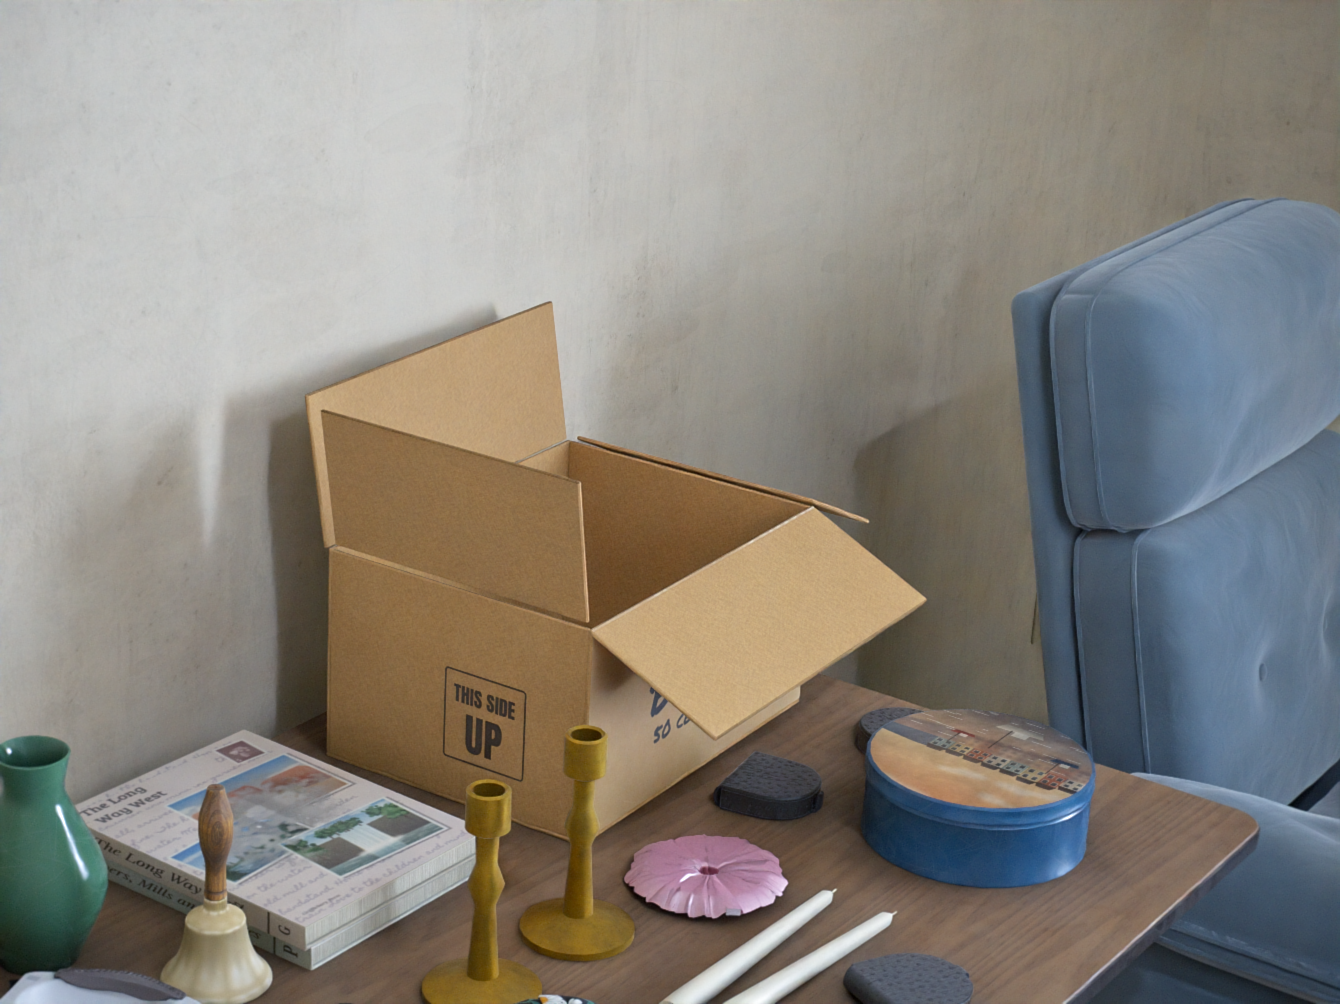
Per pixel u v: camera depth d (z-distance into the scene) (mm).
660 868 2254
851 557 2498
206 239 2278
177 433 2307
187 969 2064
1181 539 2812
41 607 2223
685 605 2332
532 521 2234
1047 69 3485
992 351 3553
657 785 2406
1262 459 2857
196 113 2231
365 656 2390
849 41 3062
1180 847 2377
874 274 3241
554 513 2217
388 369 2432
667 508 2622
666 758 2408
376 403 2421
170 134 2213
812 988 2129
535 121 2615
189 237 2260
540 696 2297
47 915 2041
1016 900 2275
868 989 2097
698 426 2996
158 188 2216
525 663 2296
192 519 2349
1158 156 3837
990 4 3315
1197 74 3879
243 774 2318
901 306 3316
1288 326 2861
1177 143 3880
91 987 1987
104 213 2173
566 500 2203
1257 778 2914
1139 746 2846
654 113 2778
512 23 2548
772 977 2105
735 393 3044
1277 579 2910
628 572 2667
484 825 2025
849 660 3432
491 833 2028
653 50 2749
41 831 2039
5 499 2160
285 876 2162
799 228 3071
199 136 2241
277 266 2360
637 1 2705
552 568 2245
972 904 2265
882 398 3334
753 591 2391
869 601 2456
